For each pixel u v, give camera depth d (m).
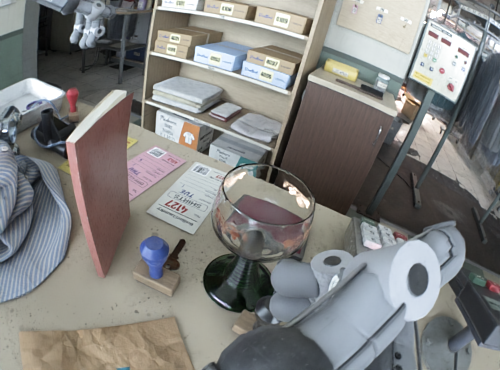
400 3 1.207
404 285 0.081
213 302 0.302
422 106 1.512
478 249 2.044
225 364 0.068
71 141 0.179
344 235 0.438
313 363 0.064
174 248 0.348
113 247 0.309
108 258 0.293
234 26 1.655
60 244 0.288
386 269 0.083
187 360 0.238
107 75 3.154
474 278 0.277
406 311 0.078
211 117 1.725
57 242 0.288
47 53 3.649
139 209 0.383
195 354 0.248
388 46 1.398
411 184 2.617
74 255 0.294
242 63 1.514
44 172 0.341
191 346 0.254
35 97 0.569
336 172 1.528
